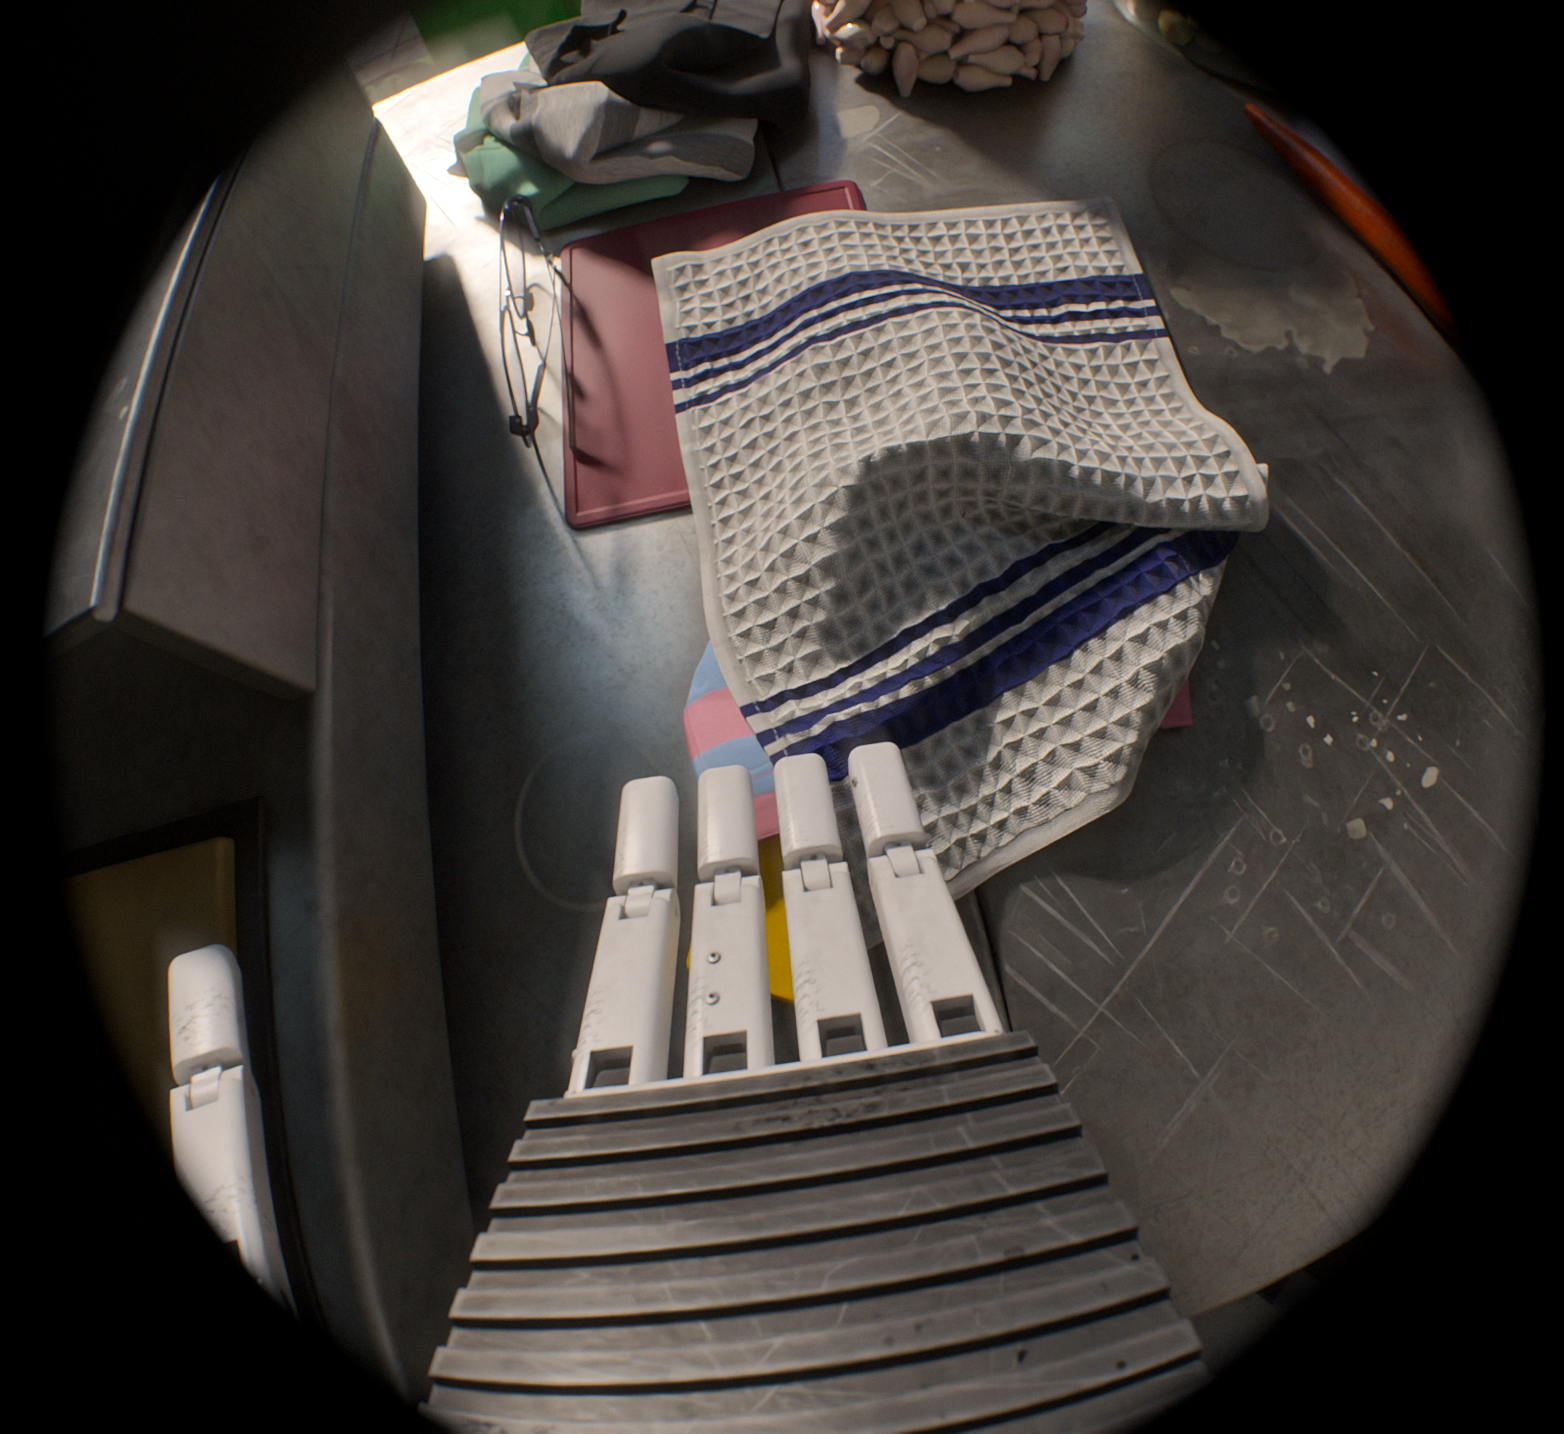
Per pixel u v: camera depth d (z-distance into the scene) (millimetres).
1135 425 247
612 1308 59
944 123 315
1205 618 221
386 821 205
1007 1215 66
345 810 186
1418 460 244
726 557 248
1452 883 202
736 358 279
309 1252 145
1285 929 206
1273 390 258
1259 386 259
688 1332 58
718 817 157
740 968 123
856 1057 95
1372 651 226
